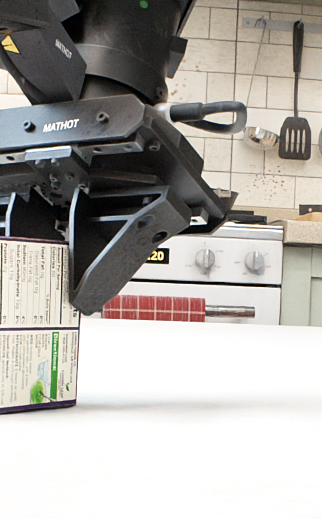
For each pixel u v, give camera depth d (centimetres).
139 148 50.8
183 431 47.0
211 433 46.7
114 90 54.4
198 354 97.7
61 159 51.4
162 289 221.5
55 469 36.3
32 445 41.2
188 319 215.4
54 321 52.1
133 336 124.0
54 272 51.9
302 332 154.8
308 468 38.7
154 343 111.9
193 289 222.3
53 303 52.0
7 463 37.0
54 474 35.4
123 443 42.8
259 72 283.4
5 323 49.3
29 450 40.0
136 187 52.6
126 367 79.9
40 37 50.7
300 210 242.6
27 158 52.0
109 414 51.8
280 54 283.8
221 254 223.4
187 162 53.1
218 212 56.2
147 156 52.4
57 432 45.0
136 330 139.0
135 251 53.1
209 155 283.2
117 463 38.1
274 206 286.3
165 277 222.2
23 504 30.5
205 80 281.7
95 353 93.3
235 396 62.6
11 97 275.5
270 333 147.0
